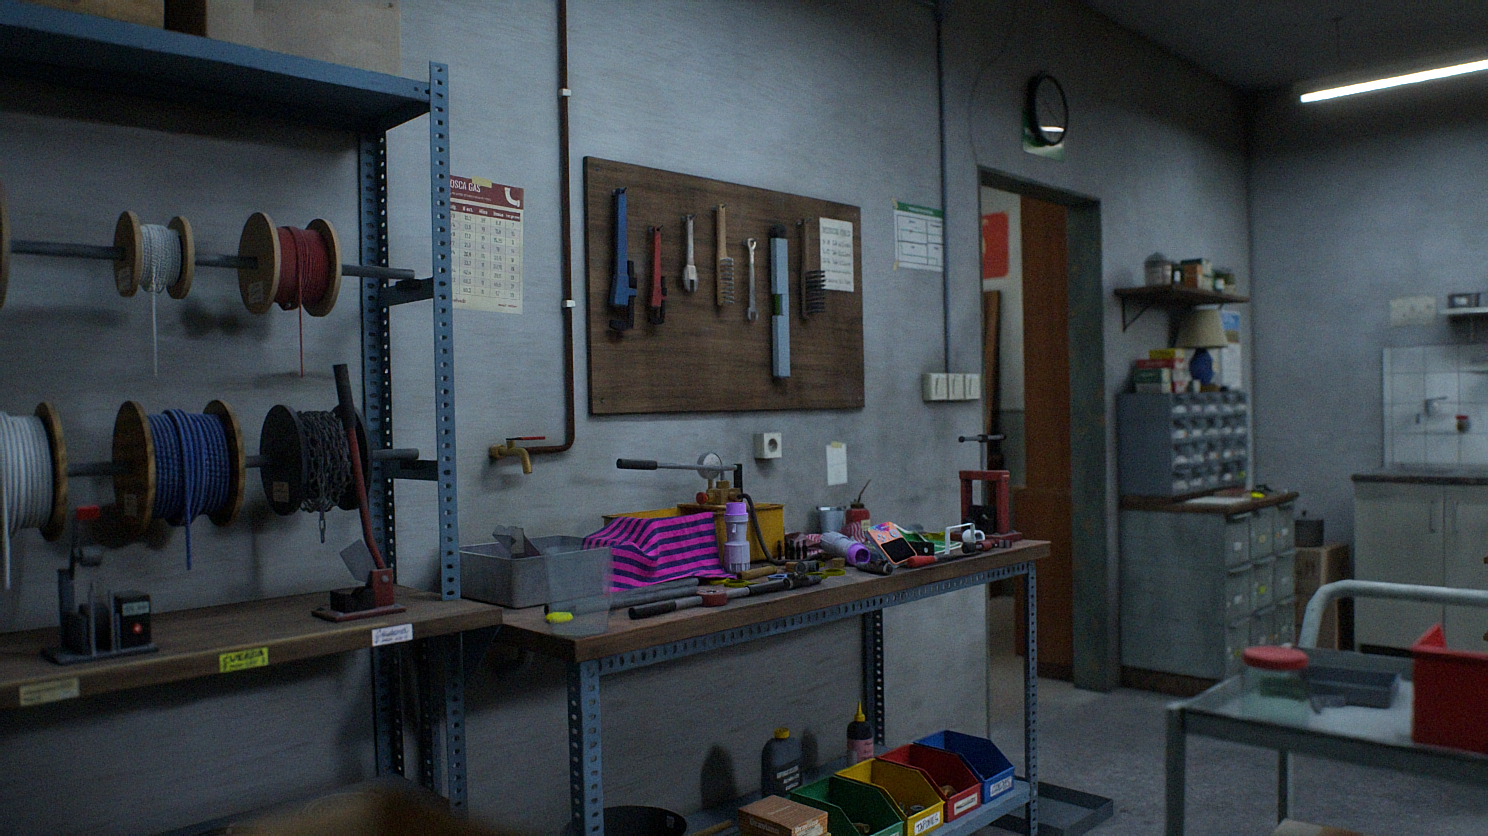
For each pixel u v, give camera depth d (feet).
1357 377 17.528
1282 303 18.353
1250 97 18.608
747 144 9.714
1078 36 14.240
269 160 6.654
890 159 11.237
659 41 8.967
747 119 9.715
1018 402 22.122
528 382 8.039
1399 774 11.094
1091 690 14.871
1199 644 14.183
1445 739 3.678
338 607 5.984
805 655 10.252
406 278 6.747
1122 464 14.895
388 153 7.232
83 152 5.893
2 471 4.929
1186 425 14.773
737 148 9.623
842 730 10.644
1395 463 17.128
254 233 6.091
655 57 8.935
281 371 6.713
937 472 11.818
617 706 8.627
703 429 9.313
